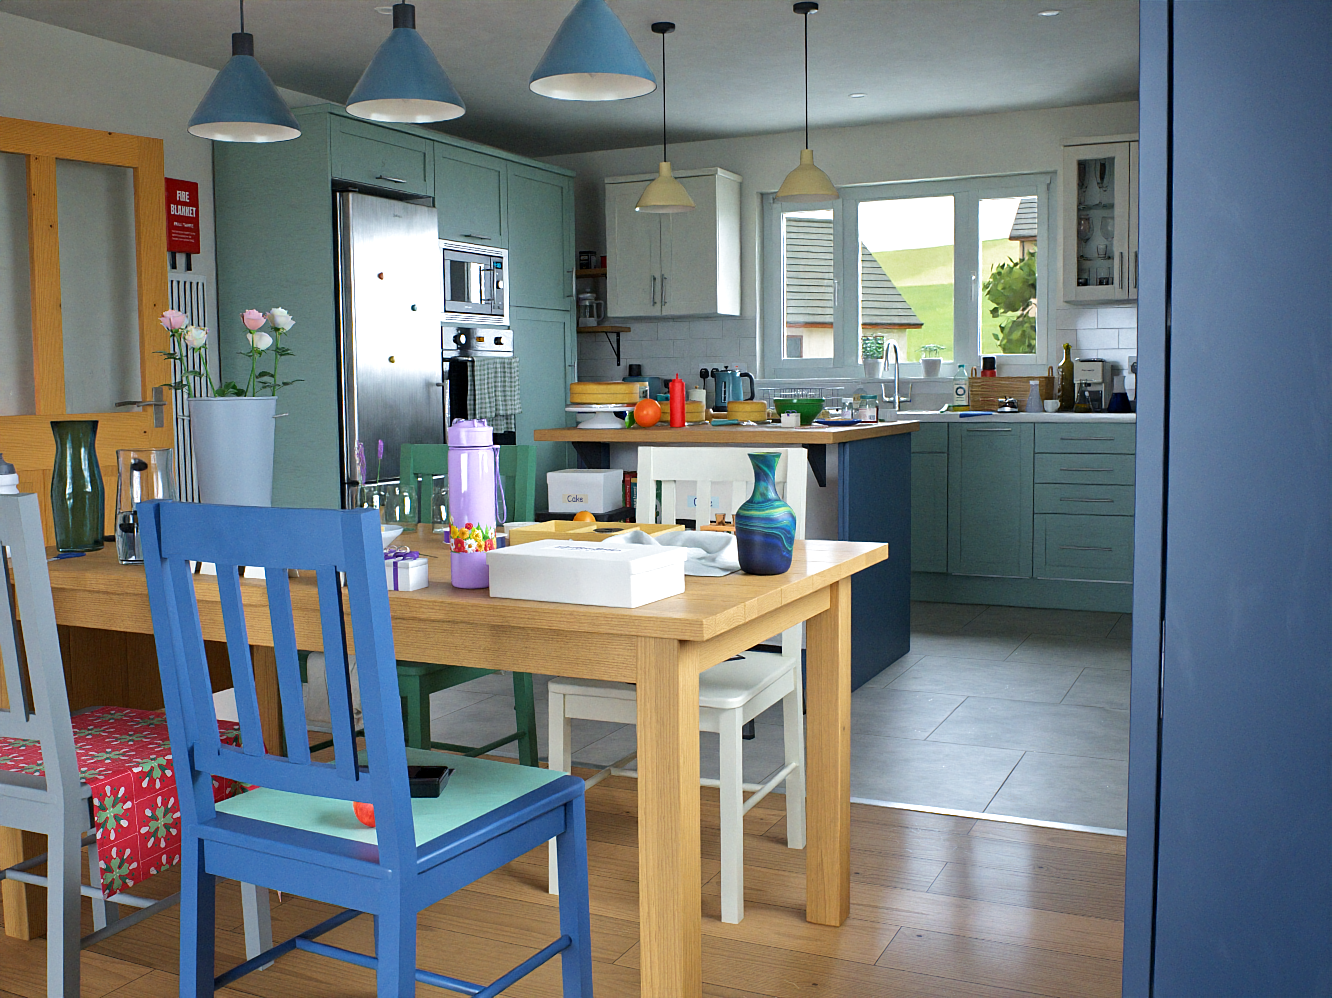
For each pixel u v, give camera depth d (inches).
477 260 240.29
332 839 70.16
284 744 121.81
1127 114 247.01
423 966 94.95
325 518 64.00
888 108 252.56
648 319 293.80
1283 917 29.81
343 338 207.27
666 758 73.73
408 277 217.96
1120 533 231.62
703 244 272.36
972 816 125.97
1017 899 105.79
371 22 187.54
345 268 205.56
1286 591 29.27
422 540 107.20
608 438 177.05
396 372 215.74
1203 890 30.54
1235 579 29.72
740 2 180.42
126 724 94.39
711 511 157.20
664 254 276.04
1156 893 31.89
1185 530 30.11
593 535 98.80
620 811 129.43
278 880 70.48
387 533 99.49
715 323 286.88
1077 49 207.33
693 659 74.65
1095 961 94.06
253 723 69.02
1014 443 238.44
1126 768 140.88
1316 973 29.59
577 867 80.12
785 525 84.86
